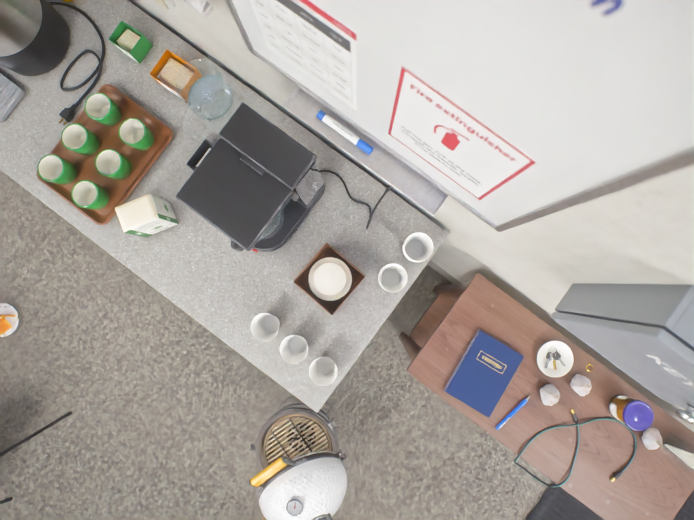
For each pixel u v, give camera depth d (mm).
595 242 724
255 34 876
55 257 2226
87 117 1315
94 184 1231
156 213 1174
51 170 1286
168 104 1320
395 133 850
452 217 1172
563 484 1357
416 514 2138
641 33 323
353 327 1281
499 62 461
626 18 320
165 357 2193
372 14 538
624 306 747
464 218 1107
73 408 2189
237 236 973
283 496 1494
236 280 1292
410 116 732
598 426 1363
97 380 2193
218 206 977
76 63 1331
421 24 491
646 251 636
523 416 1368
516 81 470
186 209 1305
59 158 1237
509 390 1373
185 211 1304
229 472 2162
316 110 995
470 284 1390
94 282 2216
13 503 2172
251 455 2164
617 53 353
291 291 1288
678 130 381
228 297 1290
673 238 560
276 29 777
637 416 1267
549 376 1349
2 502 2097
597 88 401
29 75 1321
